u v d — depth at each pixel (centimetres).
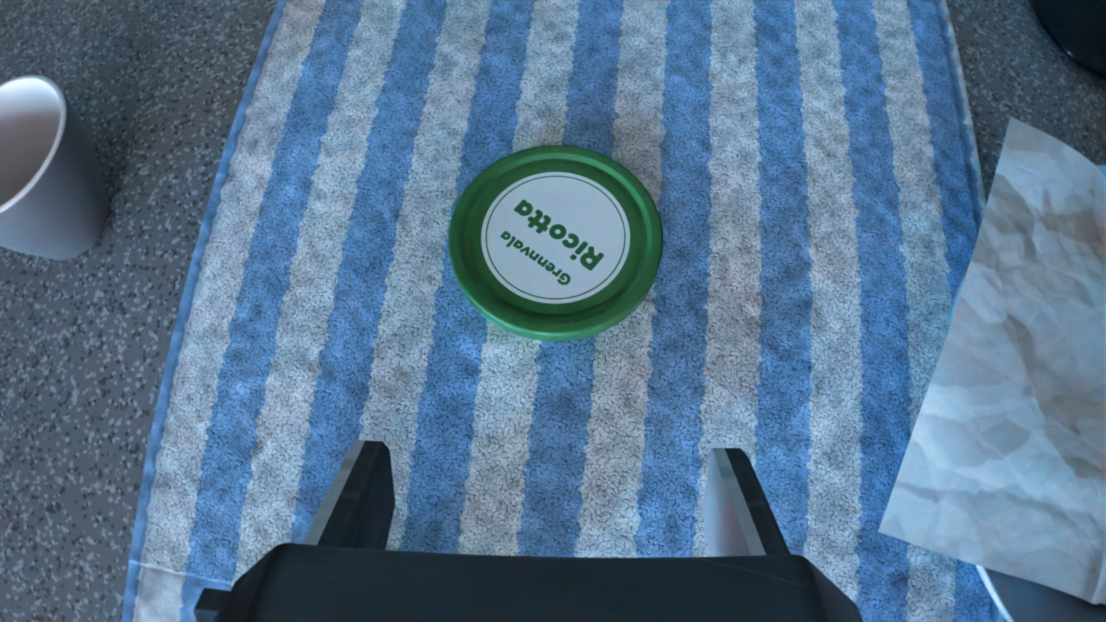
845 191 38.4
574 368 35.4
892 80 40.9
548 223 36.9
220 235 37.7
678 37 41.7
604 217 37.0
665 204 38.1
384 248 37.4
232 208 38.2
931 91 40.7
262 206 38.2
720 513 18.5
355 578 12.9
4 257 38.0
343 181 38.6
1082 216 33.6
